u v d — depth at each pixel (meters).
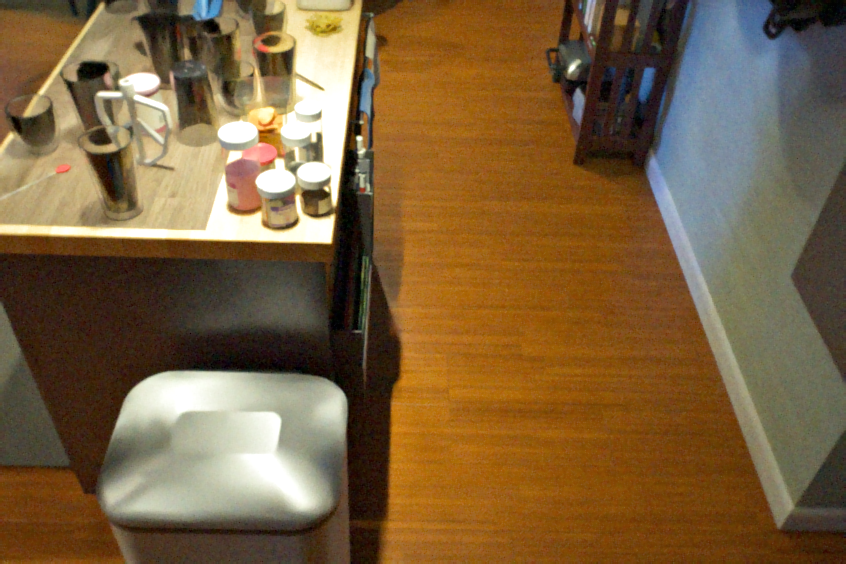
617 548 1.937
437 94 3.535
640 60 2.865
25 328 1.496
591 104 2.984
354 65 1.816
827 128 1.842
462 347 2.410
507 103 3.501
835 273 1.769
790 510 1.946
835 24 1.562
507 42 3.942
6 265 1.390
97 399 1.636
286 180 1.317
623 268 2.709
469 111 3.438
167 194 1.401
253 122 1.462
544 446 2.152
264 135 1.463
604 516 2.001
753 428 2.147
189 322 1.485
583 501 2.031
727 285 2.373
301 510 1.272
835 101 1.811
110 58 1.759
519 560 1.904
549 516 1.995
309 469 1.318
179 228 1.333
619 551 1.932
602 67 2.882
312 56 1.806
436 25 4.054
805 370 1.909
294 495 1.284
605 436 2.185
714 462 2.135
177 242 1.322
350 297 1.635
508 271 2.675
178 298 1.443
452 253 2.733
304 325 1.490
